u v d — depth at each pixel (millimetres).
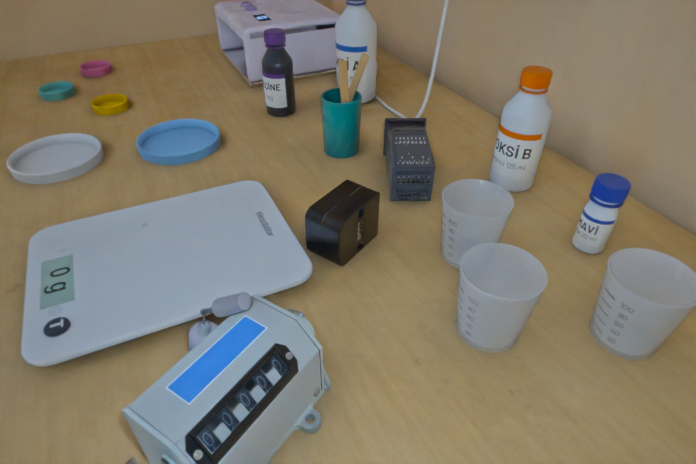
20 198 514
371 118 669
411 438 301
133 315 359
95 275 393
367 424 309
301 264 403
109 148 601
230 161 575
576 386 331
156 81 780
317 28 748
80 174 551
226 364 267
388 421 310
